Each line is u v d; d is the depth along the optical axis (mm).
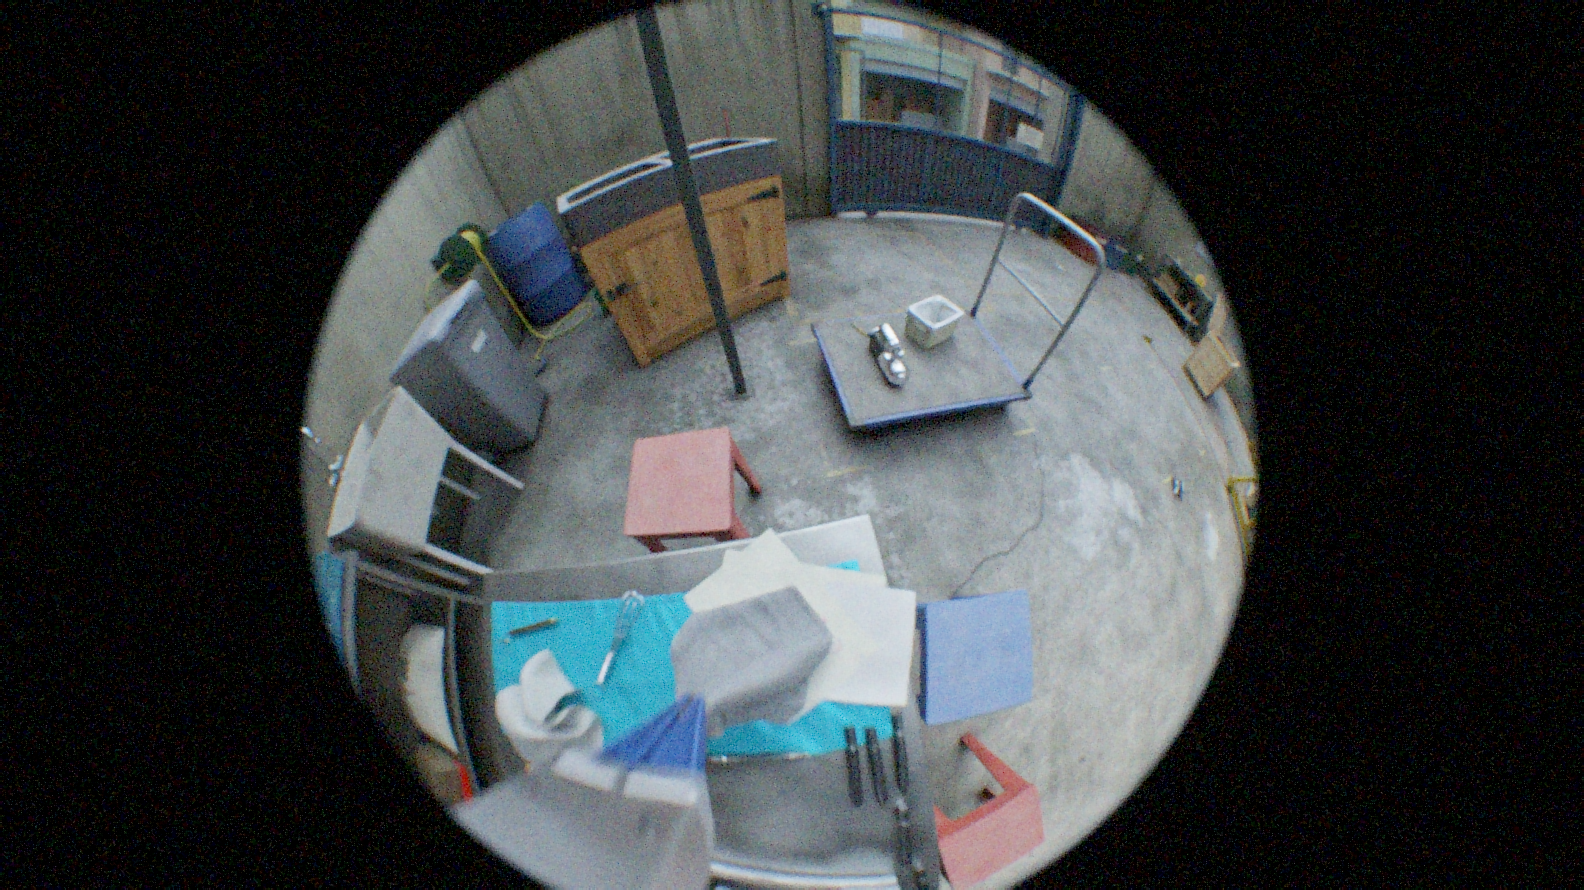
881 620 357
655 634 369
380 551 580
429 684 538
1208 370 1048
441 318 742
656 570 410
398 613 678
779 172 1111
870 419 1128
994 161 1716
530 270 1603
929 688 524
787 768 280
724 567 402
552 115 999
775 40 885
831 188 2099
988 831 307
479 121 659
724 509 747
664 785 69
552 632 371
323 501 355
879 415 1128
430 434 770
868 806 243
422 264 865
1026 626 545
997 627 558
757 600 371
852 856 202
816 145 1778
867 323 1361
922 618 622
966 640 558
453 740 488
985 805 379
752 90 1292
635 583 403
